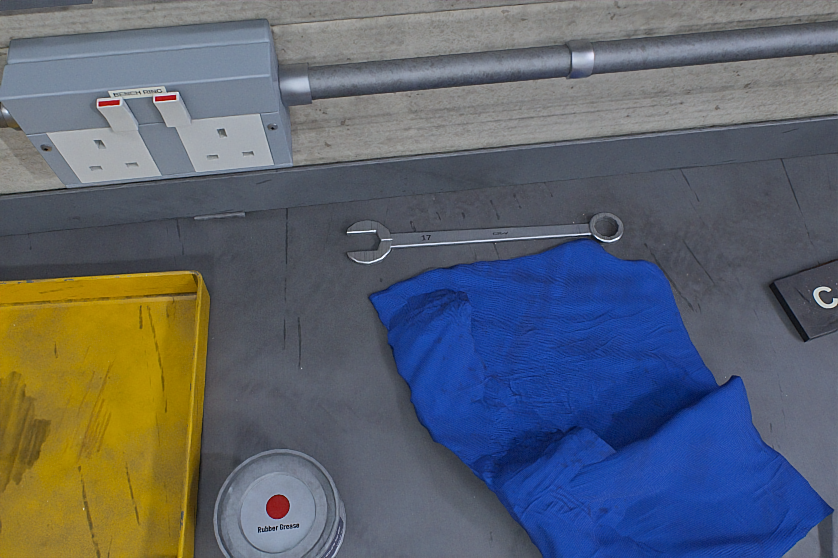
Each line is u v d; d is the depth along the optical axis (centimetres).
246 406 50.1
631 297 53.7
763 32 44.9
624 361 51.0
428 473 48.1
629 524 45.6
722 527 46.0
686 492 46.6
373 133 51.9
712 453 46.4
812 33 45.0
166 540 45.6
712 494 46.7
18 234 56.2
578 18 44.3
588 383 50.6
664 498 46.7
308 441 49.0
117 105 38.2
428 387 49.6
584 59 43.9
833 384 51.1
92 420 49.1
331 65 43.7
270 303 53.7
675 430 45.5
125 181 45.5
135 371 50.8
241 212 56.9
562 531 43.3
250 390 50.6
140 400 49.8
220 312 53.3
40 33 40.0
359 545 46.0
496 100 50.3
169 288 52.5
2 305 52.8
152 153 43.3
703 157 58.4
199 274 50.9
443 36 44.2
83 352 51.4
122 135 41.5
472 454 47.0
